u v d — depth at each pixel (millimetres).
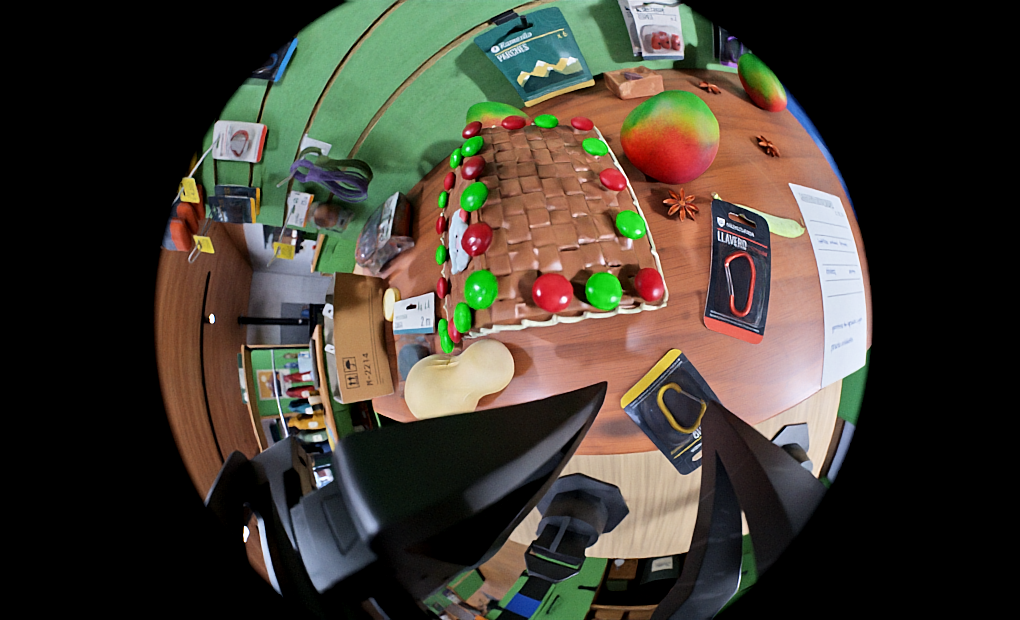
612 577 402
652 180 126
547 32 55
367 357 301
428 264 273
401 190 319
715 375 102
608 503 263
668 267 126
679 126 56
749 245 79
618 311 68
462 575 1153
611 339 151
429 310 250
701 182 100
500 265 70
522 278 69
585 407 50
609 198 73
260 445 526
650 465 243
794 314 53
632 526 231
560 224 72
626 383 143
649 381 132
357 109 117
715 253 100
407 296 301
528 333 189
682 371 118
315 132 108
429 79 118
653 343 133
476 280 63
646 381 133
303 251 2035
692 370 113
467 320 79
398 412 325
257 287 1677
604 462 288
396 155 233
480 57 100
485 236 63
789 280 56
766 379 71
